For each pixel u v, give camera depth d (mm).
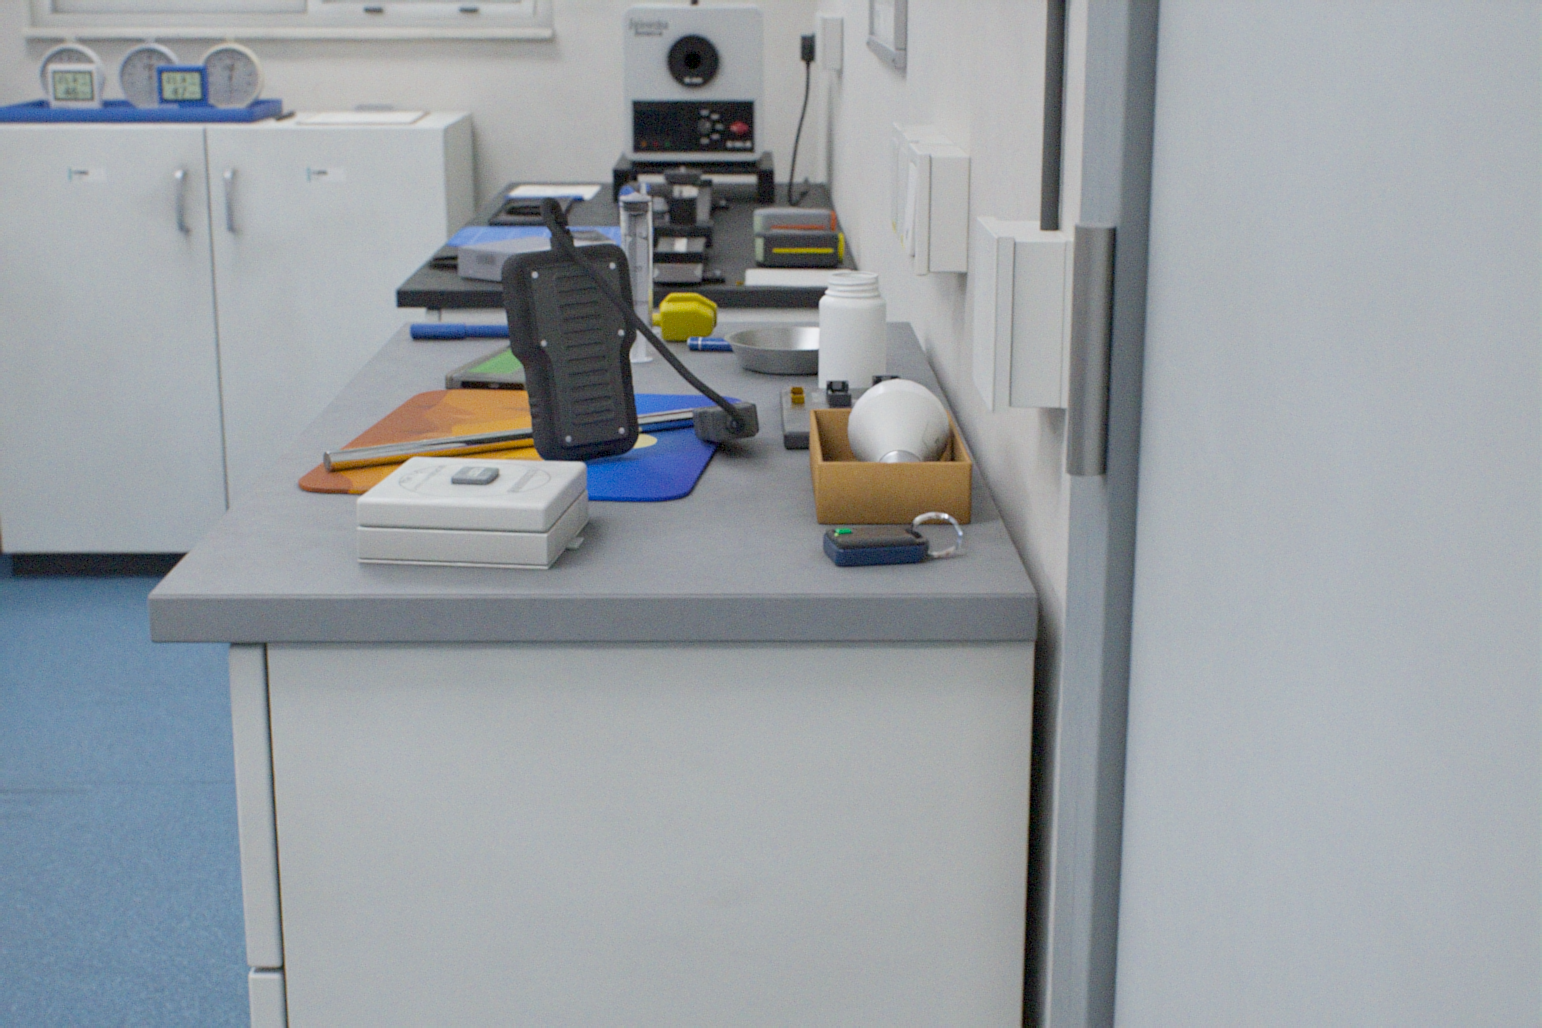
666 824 1104
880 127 2493
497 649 1081
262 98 4555
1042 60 1148
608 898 1114
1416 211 511
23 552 4378
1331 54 585
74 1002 2584
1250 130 678
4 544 4322
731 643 1081
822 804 1103
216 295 4206
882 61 2456
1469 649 474
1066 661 985
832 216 3201
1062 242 1044
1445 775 490
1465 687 477
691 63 3803
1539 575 432
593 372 1316
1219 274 723
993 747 1097
